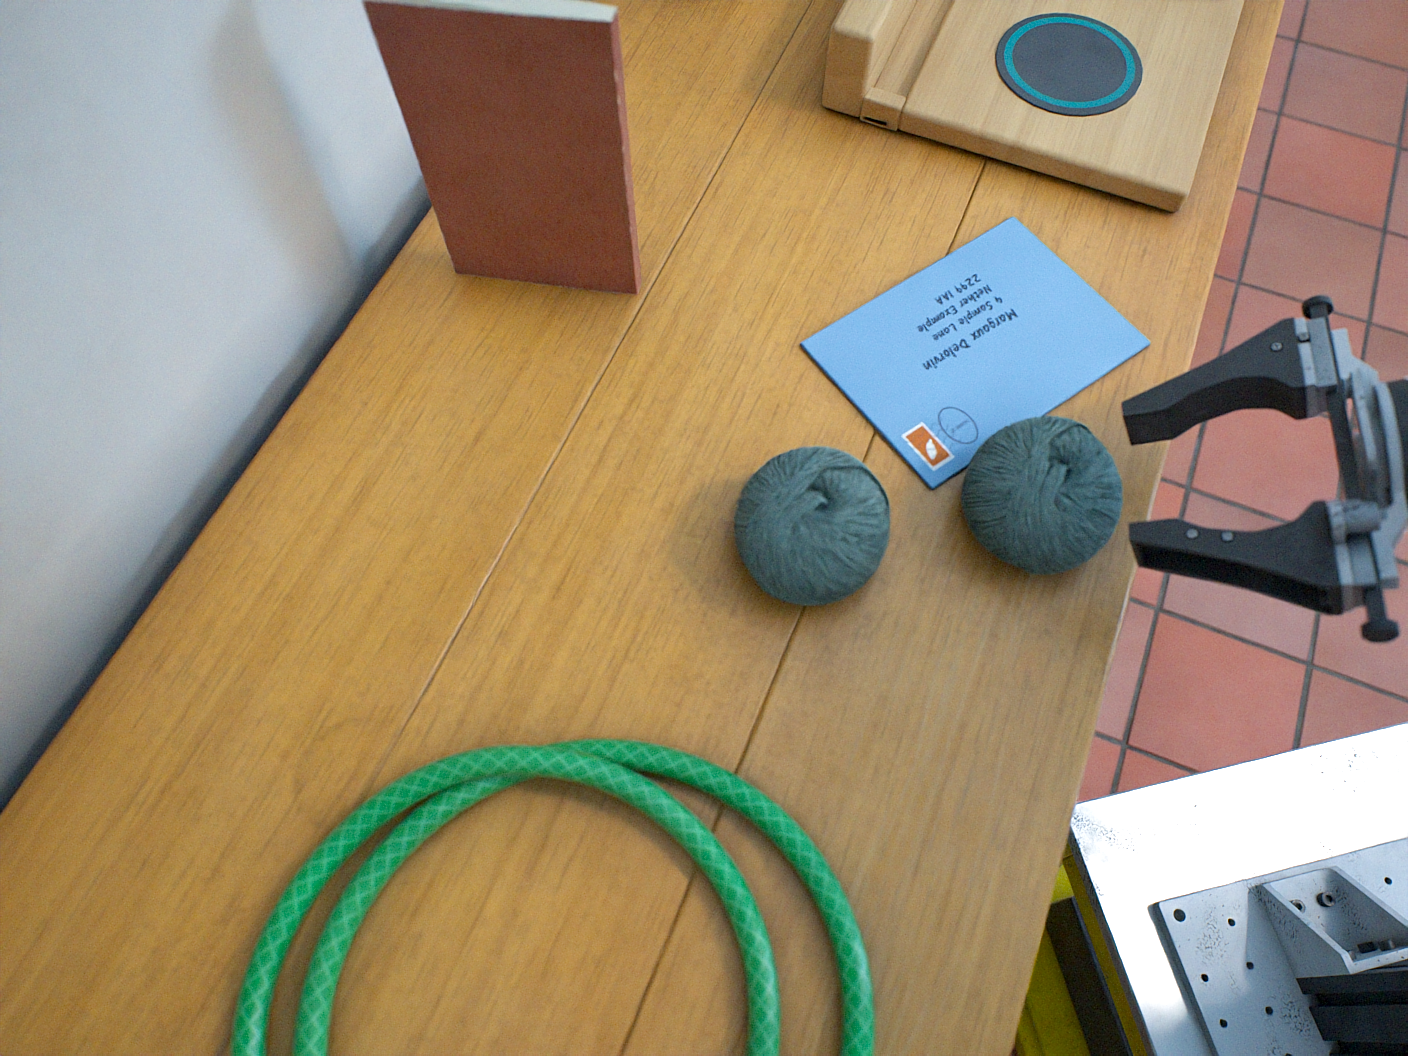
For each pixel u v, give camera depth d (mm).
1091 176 611
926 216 613
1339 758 802
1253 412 1498
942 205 617
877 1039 421
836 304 584
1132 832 776
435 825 447
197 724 477
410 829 443
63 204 402
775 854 452
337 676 487
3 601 445
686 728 477
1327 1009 694
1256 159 1717
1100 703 484
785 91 659
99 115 403
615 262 563
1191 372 488
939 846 454
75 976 429
